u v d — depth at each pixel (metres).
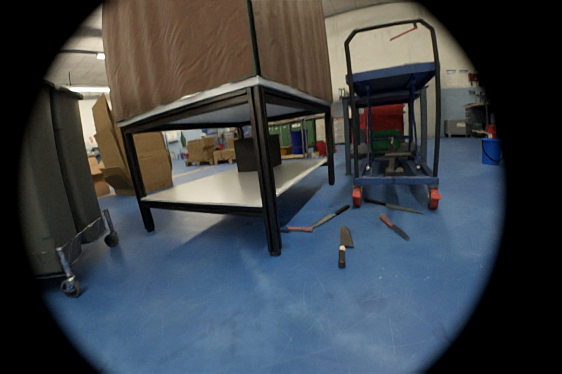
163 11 0.815
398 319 0.512
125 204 2.248
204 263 0.923
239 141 1.747
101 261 1.028
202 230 1.288
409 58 5.164
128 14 0.912
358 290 0.646
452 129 4.736
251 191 1.100
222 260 0.930
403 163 2.472
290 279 0.750
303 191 1.844
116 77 1.072
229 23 0.692
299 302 0.637
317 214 1.301
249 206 0.898
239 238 1.119
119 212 1.949
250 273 0.814
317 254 0.881
